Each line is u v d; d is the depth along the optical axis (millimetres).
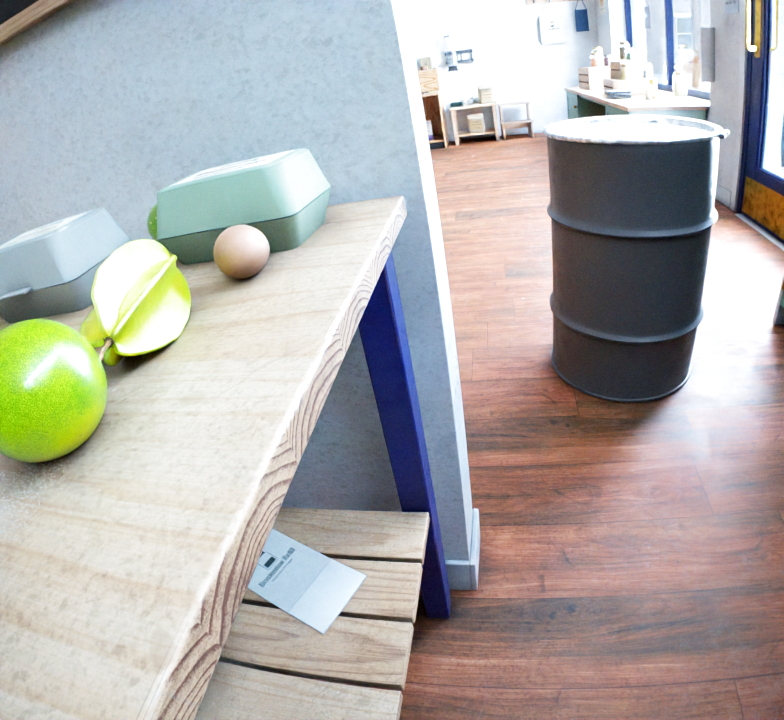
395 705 464
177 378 260
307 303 311
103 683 115
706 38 2233
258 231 362
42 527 175
